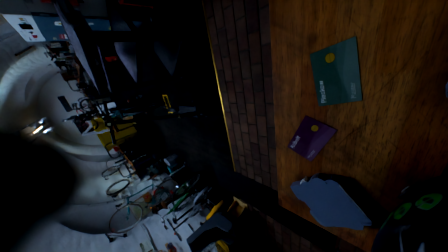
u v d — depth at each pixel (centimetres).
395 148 20.2
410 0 14.9
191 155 322.0
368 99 20.1
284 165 34.8
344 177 26.4
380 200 24.0
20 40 319.7
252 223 254.6
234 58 143.0
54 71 727.1
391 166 21.3
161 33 137.6
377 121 20.3
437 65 15.4
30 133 567.6
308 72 23.7
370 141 21.8
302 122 27.6
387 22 16.4
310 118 26.3
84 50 109.4
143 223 374.4
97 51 118.5
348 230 30.1
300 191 32.5
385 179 22.4
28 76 533.1
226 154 222.7
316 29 20.9
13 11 134.5
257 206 220.7
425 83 16.3
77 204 382.8
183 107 232.4
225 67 155.3
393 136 19.8
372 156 22.3
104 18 178.1
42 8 145.4
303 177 32.5
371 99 19.9
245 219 221.5
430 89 16.3
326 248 159.6
